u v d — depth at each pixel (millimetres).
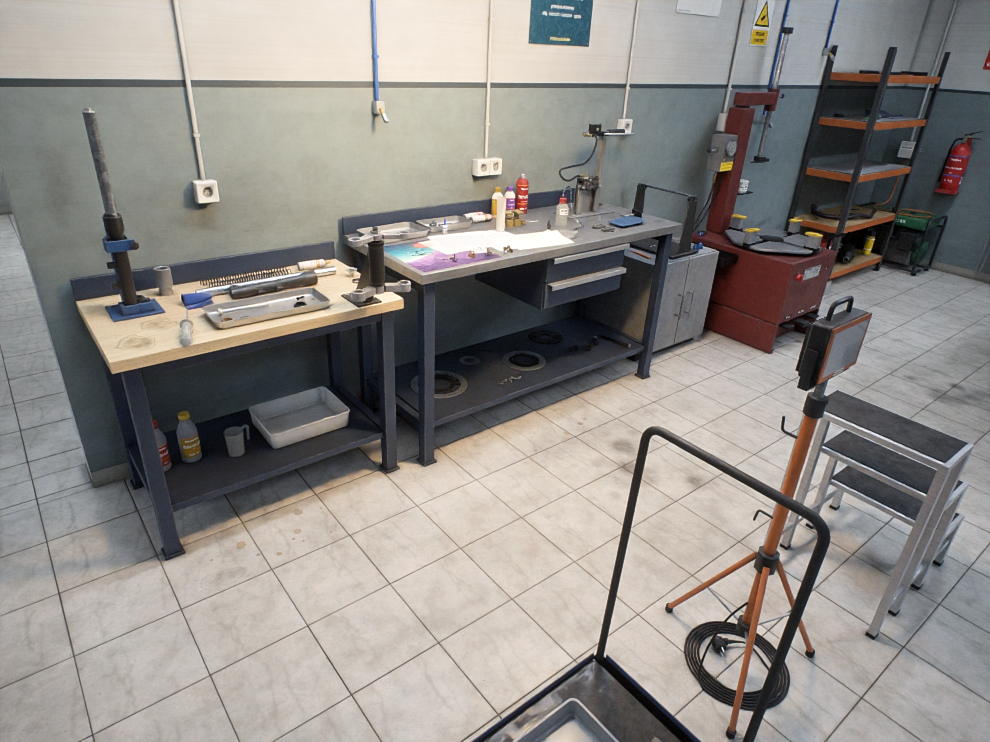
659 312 3739
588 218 3309
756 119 4511
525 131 3273
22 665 1857
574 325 3823
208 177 2415
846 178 4887
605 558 2355
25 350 3648
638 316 3751
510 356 3397
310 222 2735
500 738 1590
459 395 2997
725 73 4103
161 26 2147
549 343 3561
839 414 2001
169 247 2423
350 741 1698
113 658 1891
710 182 4451
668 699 1851
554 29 3142
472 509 2570
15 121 2004
